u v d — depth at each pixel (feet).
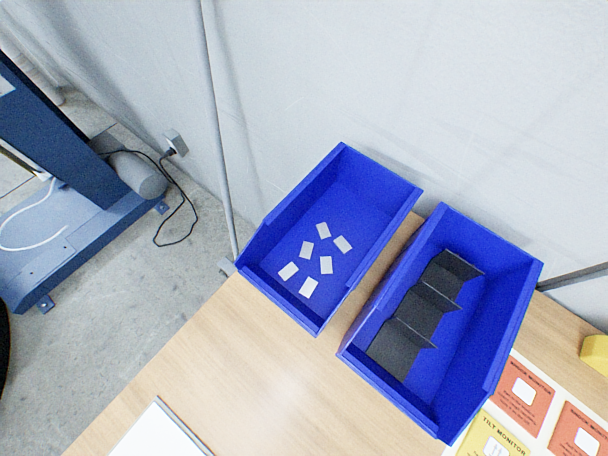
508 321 0.931
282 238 1.386
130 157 4.257
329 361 1.145
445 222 1.213
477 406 0.829
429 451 1.012
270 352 1.155
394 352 1.147
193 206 4.534
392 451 1.010
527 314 1.256
